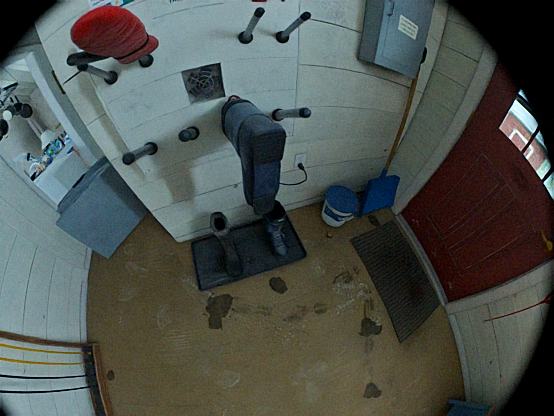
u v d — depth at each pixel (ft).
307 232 3.936
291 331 2.910
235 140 1.184
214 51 1.011
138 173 2.155
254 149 0.986
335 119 2.290
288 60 1.222
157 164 1.918
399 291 2.955
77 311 2.848
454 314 2.153
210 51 1.000
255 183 1.381
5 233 1.130
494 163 0.862
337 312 2.988
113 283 3.574
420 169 2.736
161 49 0.828
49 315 1.913
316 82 1.690
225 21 0.757
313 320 2.971
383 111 2.188
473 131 1.064
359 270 3.361
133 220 4.253
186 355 2.755
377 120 2.376
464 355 1.519
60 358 1.680
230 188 3.101
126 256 3.956
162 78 1.083
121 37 0.342
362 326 2.758
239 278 3.488
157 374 2.515
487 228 1.319
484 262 1.432
